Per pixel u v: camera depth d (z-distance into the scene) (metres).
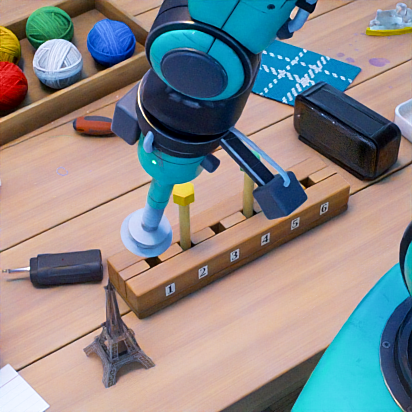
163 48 0.546
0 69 1.290
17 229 1.181
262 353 1.043
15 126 1.287
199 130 0.607
